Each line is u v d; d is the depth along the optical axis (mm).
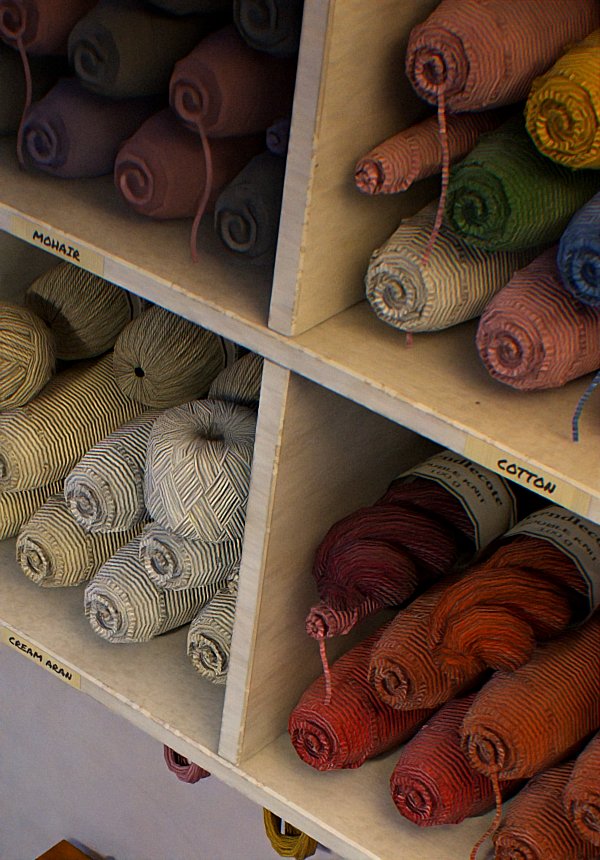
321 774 1262
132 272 1111
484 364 1009
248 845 1748
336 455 1157
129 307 1350
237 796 1725
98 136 1140
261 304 1083
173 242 1134
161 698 1310
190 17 1092
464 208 978
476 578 1111
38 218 1148
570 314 980
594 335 990
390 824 1230
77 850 1898
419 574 1190
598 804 1088
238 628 1197
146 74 1089
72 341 1336
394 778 1206
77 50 1095
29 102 1150
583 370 1004
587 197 982
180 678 1327
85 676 1325
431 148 1007
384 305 1032
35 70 1182
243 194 1066
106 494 1286
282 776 1258
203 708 1305
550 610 1114
